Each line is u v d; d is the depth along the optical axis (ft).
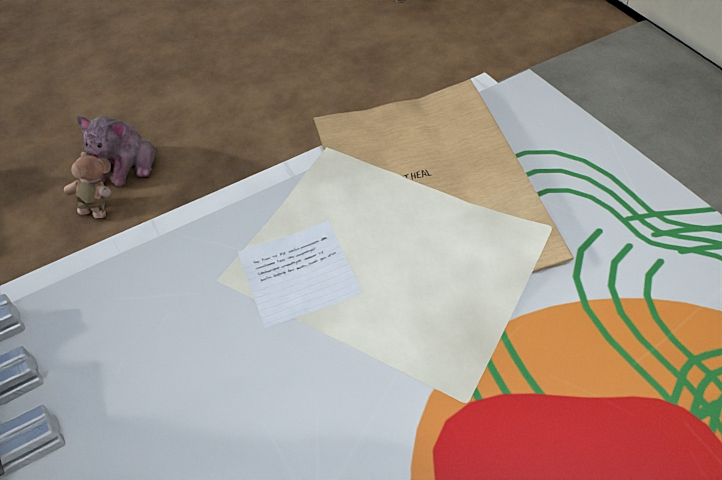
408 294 2.052
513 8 8.081
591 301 2.044
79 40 7.888
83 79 7.395
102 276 2.155
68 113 7.024
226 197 2.381
